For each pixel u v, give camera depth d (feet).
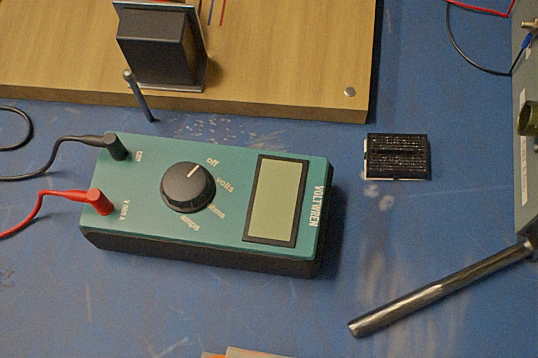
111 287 1.177
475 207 1.203
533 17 1.191
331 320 1.139
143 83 1.246
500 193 1.211
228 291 1.165
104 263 1.194
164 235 1.066
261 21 1.298
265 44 1.278
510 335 1.118
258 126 1.282
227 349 1.094
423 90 1.295
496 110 1.273
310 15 1.298
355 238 1.191
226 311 1.153
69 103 1.318
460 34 1.338
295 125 1.279
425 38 1.338
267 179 1.086
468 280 1.115
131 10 1.124
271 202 1.071
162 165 1.112
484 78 1.299
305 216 1.068
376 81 1.307
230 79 1.253
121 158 1.113
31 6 1.334
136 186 1.100
